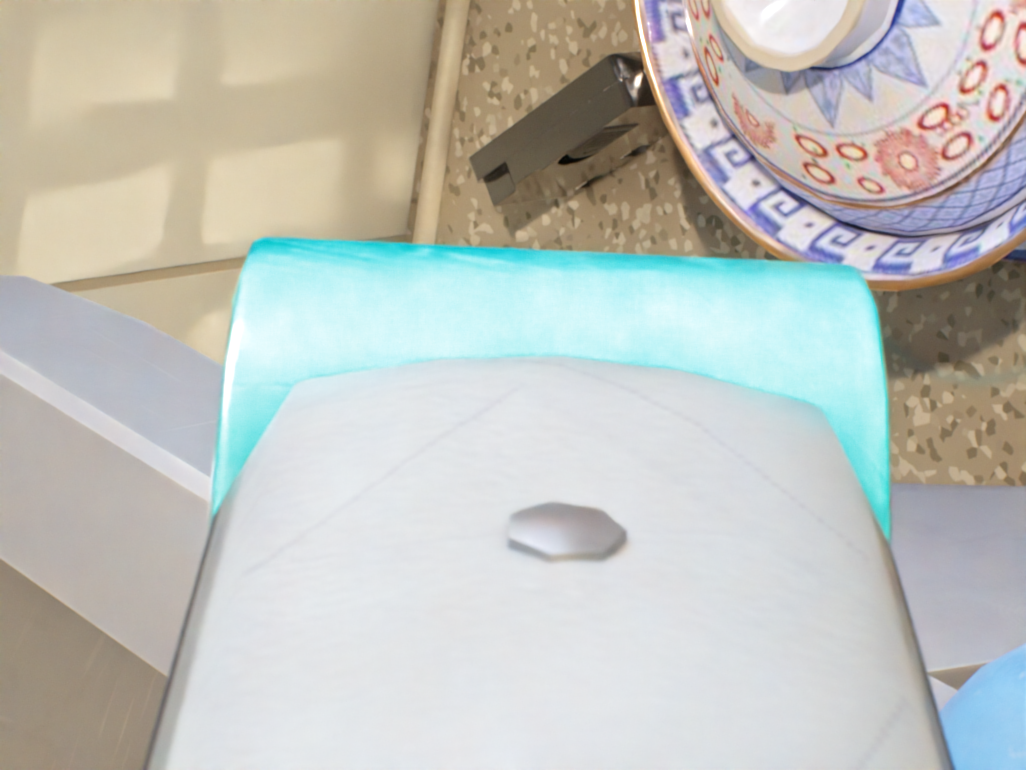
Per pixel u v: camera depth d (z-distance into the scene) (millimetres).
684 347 57
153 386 214
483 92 567
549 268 59
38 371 214
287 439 51
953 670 249
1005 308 471
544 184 530
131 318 230
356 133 573
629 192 538
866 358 57
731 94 410
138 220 540
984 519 309
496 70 563
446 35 569
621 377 53
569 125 508
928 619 262
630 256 61
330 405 52
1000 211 389
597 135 504
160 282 550
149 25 523
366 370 54
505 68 561
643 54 429
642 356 56
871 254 404
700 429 51
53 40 508
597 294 58
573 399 51
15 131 510
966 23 371
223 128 546
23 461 215
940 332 483
